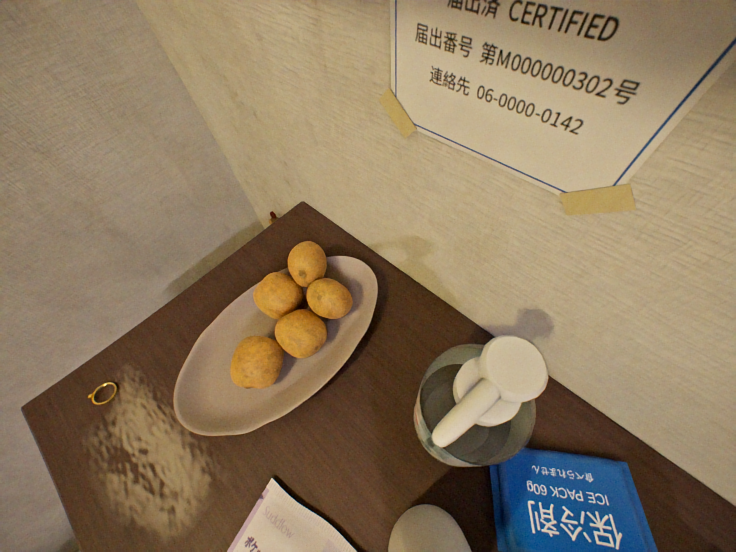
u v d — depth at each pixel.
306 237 0.423
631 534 0.240
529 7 0.134
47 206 0.450
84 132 0.436
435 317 0.353
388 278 0.383
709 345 0.182
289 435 0.296
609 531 0.241
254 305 0.357
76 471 0.292
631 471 0.270
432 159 0.231
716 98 0.118
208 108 0.484
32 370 0.559
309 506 0.267
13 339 0.513
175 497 0.276
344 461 0.283
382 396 0.311
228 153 0.568
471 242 0.263
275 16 0.247
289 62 0.272
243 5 0.265
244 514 0.267
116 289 0.581
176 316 0.369
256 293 0.328
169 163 0.531
